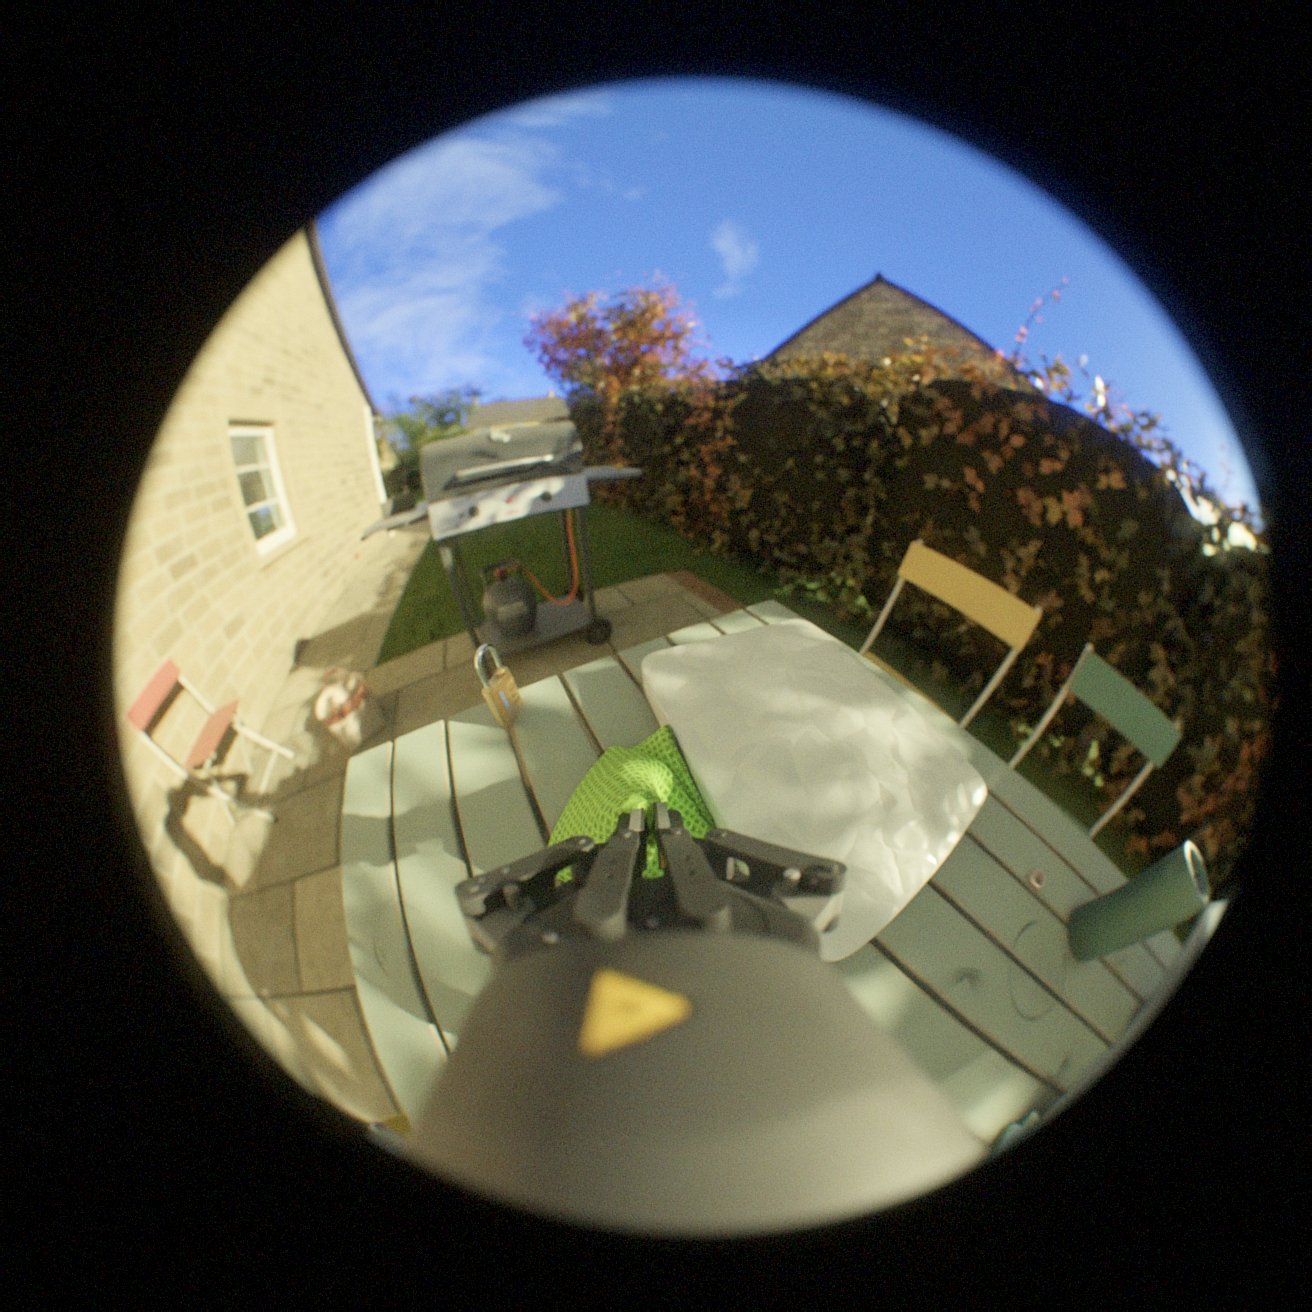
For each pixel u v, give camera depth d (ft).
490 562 8.294
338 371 4.063
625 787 0.579
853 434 4.667
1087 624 2.293
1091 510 1.591
